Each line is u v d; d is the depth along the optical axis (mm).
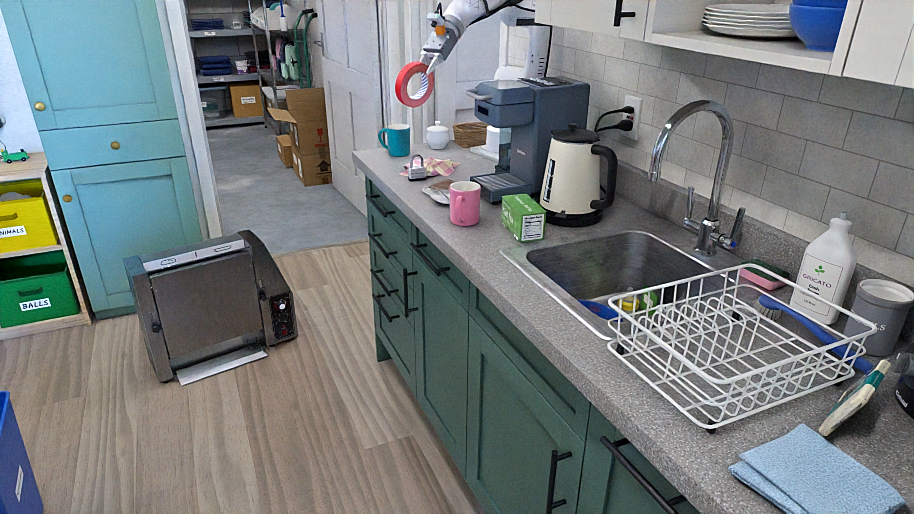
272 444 2127
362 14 3320
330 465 2041
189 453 2087
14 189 2703
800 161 1250
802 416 918
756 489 780
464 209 1534
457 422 1762
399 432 2183
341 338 2717
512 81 1654
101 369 2508
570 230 1538
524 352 1302
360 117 3696
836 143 1175
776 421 908
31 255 2839
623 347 1047
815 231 1248
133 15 2392
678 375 973
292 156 4752
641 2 1135
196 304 2377
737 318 1150
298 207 4127
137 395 2362
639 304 1545
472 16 1732
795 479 779
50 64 2347
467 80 3290
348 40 3599
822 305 1134
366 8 3216
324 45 3975
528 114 1607
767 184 1332
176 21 2728
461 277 1553
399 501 1907
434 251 1701
